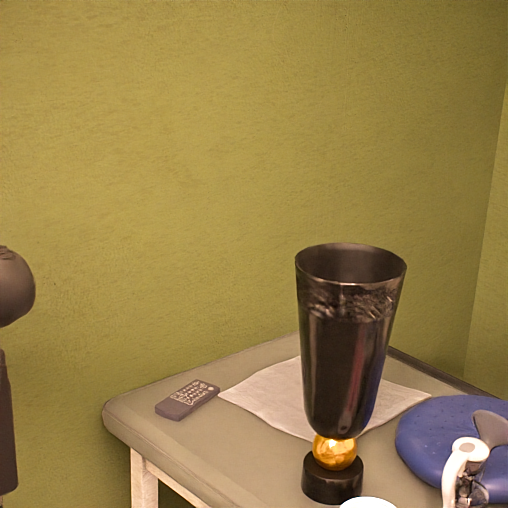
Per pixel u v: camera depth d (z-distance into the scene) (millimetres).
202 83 1887
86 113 1731
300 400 1913
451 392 1981
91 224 1821
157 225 1932
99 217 1828
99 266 1868
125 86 1768
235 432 1801
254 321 2226
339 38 2102
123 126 1795
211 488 1660
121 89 1765
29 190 1706
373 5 2139
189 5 1804
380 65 2222
